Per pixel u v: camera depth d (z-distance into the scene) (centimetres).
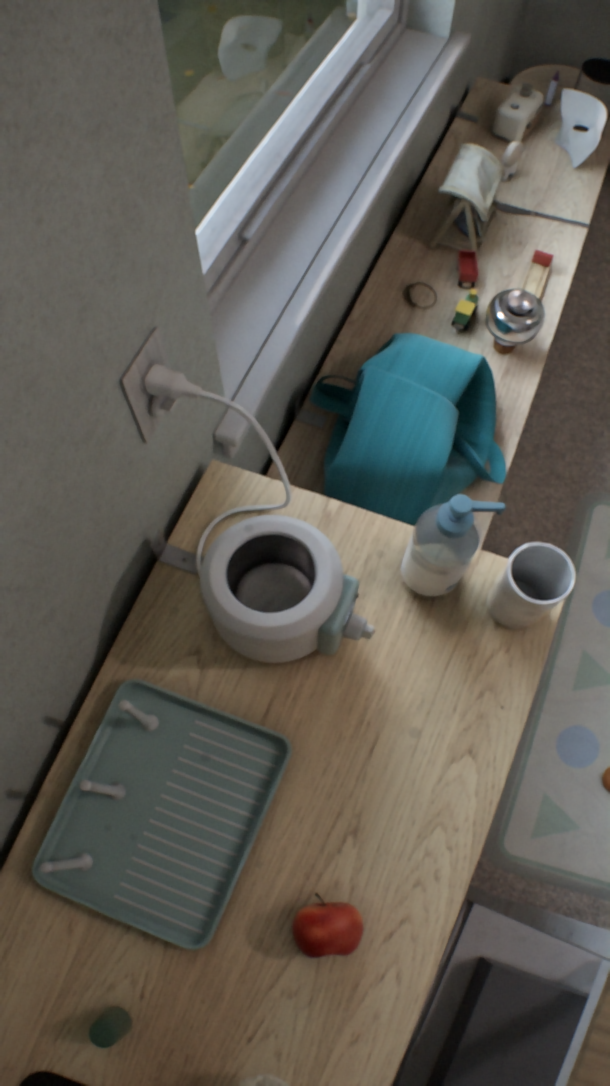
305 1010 69.1
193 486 94.2
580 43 216.6
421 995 69.9
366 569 86.7
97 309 54.9
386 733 79.8
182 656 82.5
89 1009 68.5
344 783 77.8
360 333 133.7
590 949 77.4
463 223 136.4
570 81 222.2
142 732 78.7
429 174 150.7
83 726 79.3
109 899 72.2
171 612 84.3
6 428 49.8
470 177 128.8
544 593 83.5
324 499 89.9
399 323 134.8
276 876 74.1
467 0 129.1
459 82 154.9
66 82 39.7
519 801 162.3
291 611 70.0
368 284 138.2
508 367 131.7
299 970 70.6
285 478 77.6
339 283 125.2
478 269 140.4
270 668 82.2
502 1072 120.7
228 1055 67.3
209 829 75.0
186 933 71.2
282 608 79.5
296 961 70.9
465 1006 130.3
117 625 86.6
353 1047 67.9
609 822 160.7
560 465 195.1
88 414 60.5
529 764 165.4
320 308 119.8
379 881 74.1
